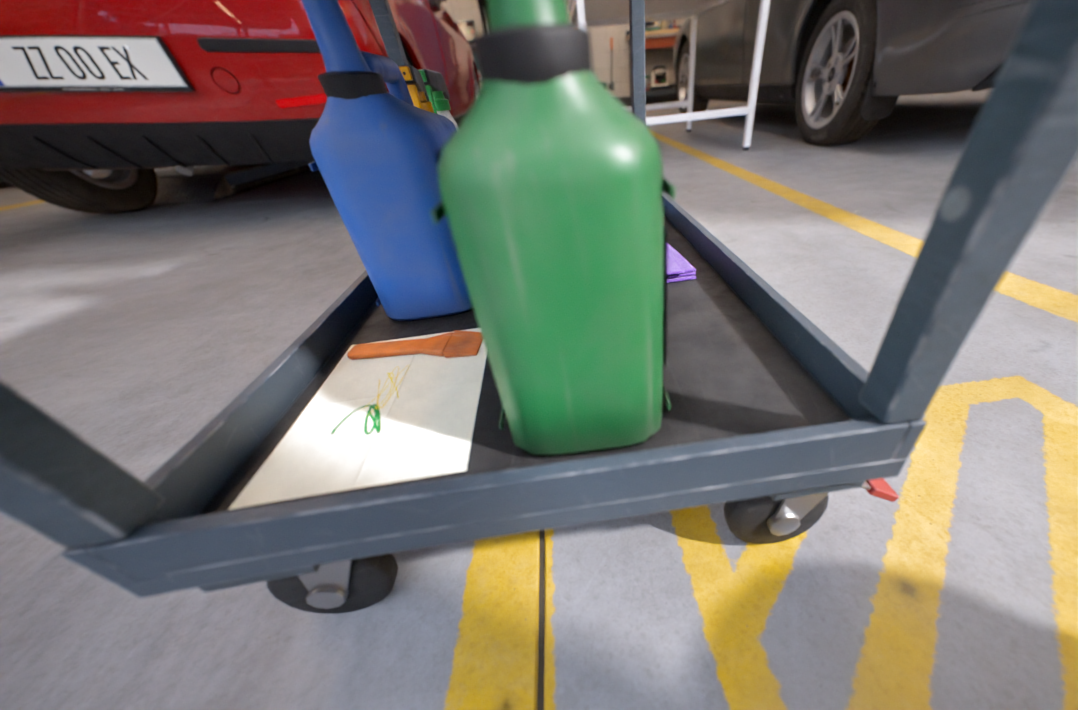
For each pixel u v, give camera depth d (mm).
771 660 343
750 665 341
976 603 370
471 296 241
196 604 426
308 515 248
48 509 223
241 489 314
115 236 1714
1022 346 667
